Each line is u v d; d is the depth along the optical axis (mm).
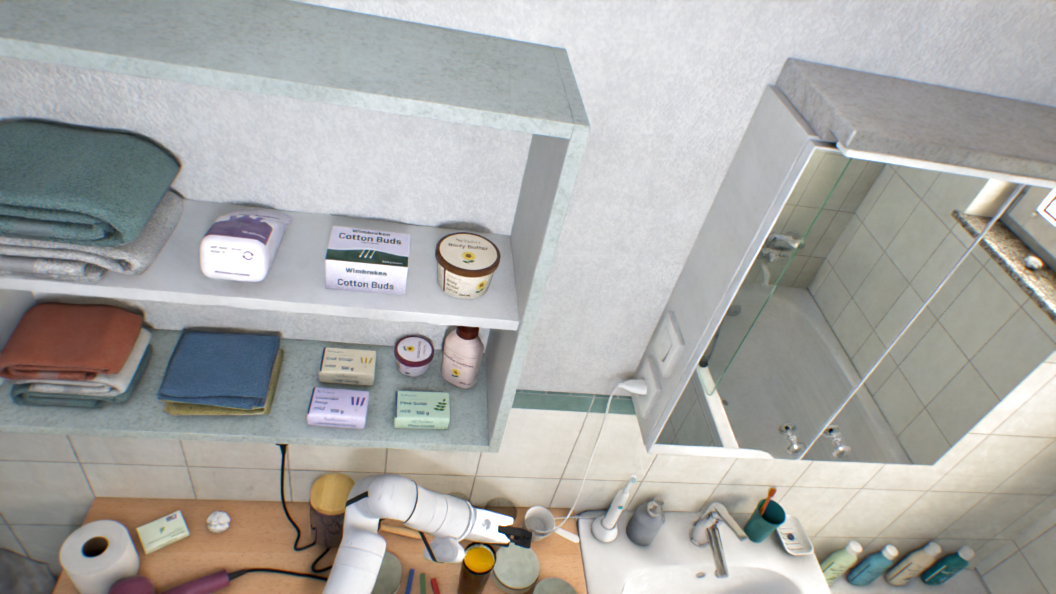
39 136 786
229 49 645
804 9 835
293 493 1458
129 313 996
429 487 1495
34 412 940
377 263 841
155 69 604
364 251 852
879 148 747
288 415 1025
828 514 1774
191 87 827
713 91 900
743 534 1489
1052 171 794
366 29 751
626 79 876
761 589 1654
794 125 825
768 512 1654
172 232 862
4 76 795
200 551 1356
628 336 1223
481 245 901
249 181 925
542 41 830
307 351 1127
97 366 914
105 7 656
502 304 909
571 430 1396
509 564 1441
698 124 933
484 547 1346
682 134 941
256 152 896
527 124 679
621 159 960
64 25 612
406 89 662
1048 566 1891
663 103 905
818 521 1796
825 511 1760
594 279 1117
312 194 950
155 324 1090
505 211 1003
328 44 701
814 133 803
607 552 1549
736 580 1642
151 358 1049
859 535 1881
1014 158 776
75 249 752
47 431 934
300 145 895
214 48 640
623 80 876
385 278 856
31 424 925
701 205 1031
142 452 1307
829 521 1802
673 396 1113
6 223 719
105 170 762
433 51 745
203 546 1365
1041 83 941
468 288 880
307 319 1116
